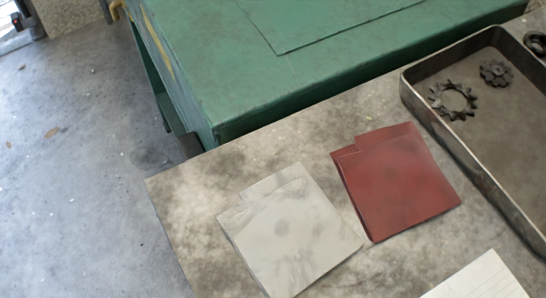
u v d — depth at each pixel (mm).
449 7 601
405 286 418
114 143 1568
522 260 426
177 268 1329
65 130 1602
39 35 1746
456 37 614
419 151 486
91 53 1804
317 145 504
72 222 1409
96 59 1785
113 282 1304
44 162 1530
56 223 1406
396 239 444
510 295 406
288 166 490
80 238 1379
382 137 504
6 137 1591
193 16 597
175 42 572
